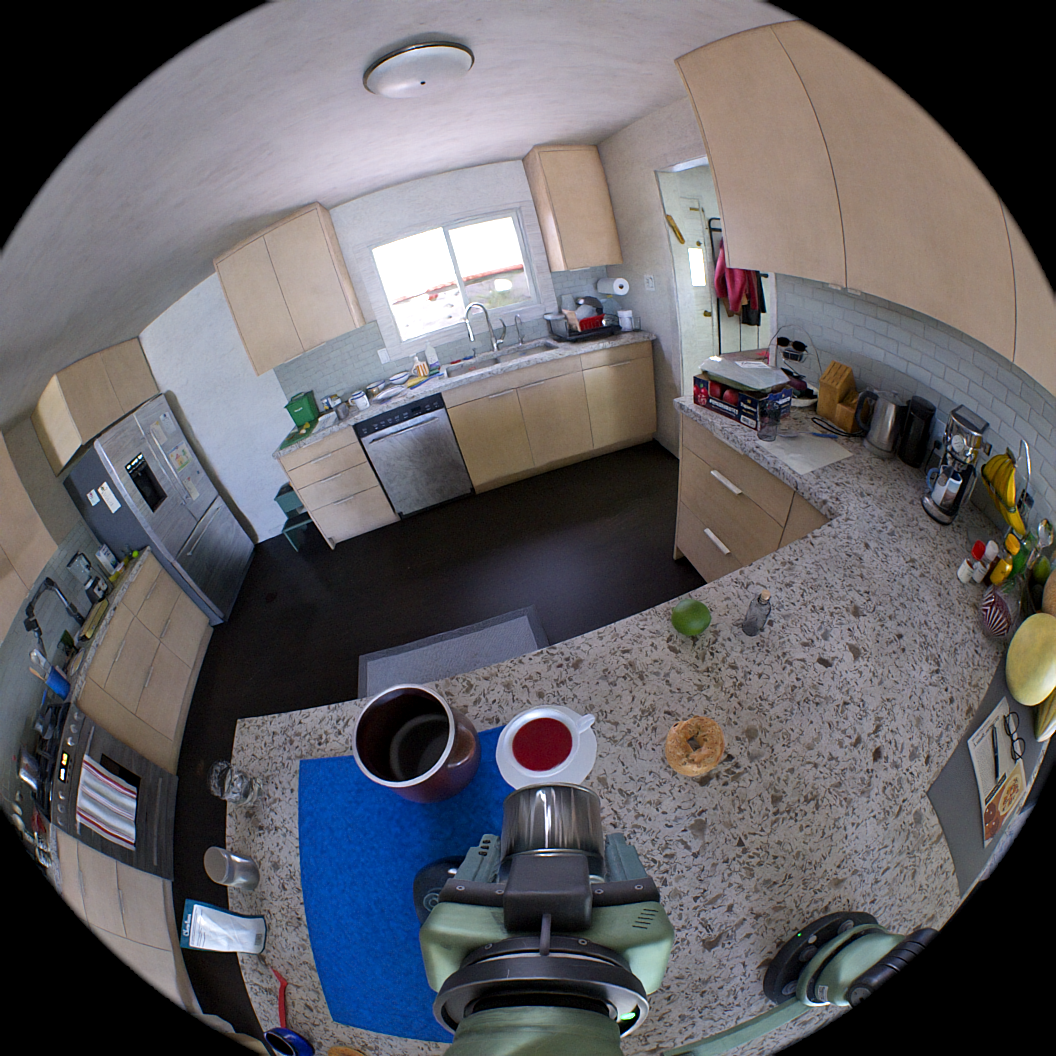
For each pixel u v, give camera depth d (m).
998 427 0.318
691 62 0.336
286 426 2.572
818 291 0.871
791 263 0.712
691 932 0.216
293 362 2.288
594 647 0.614
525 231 2.131
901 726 0.297
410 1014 0.137
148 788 0.898
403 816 0.431
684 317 1.875
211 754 1.377
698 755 0.402
